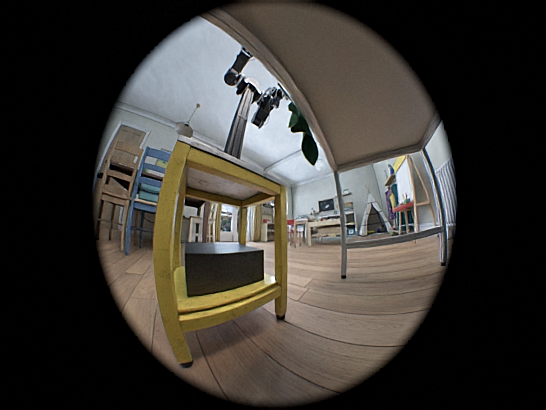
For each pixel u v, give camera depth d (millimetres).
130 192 412
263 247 2084
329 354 108
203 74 921
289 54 151
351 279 466
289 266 896
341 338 143
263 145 2853
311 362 100
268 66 169
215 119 1869
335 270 662
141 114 859
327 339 156
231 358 107
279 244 332
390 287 243
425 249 302
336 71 170
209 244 345
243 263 278
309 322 240
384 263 492
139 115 827
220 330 187
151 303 144
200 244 313
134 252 389
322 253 1295
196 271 182
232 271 249
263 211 3728
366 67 120
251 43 112
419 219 709
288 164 3454
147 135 1097
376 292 266
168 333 60
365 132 354
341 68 156
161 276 94
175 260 273
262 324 245
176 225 305
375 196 2824
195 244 295
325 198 4237
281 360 116
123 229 322
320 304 327
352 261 761
